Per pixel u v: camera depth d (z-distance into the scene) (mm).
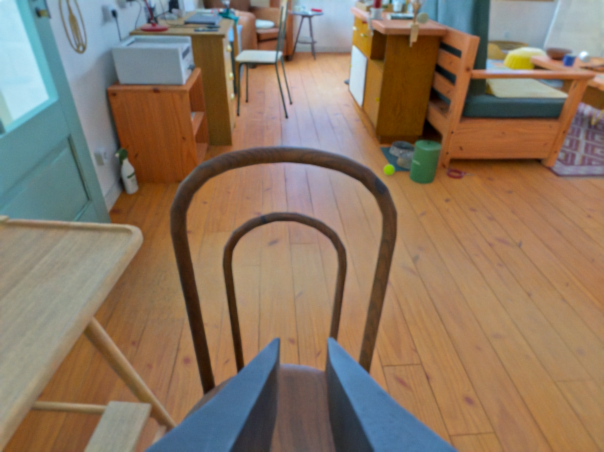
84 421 1158
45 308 489
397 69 2652
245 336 1434
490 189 2426
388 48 2572
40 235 614
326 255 1840
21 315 479
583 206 2284
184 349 1380
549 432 1169
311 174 2528
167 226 2000
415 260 1827
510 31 5963
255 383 92
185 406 1206
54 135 1501
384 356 1378
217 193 2293
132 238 597
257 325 1479
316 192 2335
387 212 629
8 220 628
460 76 2324
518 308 1590
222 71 2585
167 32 2423
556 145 2630
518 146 2627
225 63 2578
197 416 79
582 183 2529
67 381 1265
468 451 1117
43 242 599
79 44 1742
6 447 1092
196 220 2053
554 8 5833
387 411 82
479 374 1328
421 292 1651
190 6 3313
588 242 1986
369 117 3180
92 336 745
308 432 691
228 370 1314
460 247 1921
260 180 2441
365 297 1617
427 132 3213
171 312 1518
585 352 1417
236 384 92
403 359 1370
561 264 1832
